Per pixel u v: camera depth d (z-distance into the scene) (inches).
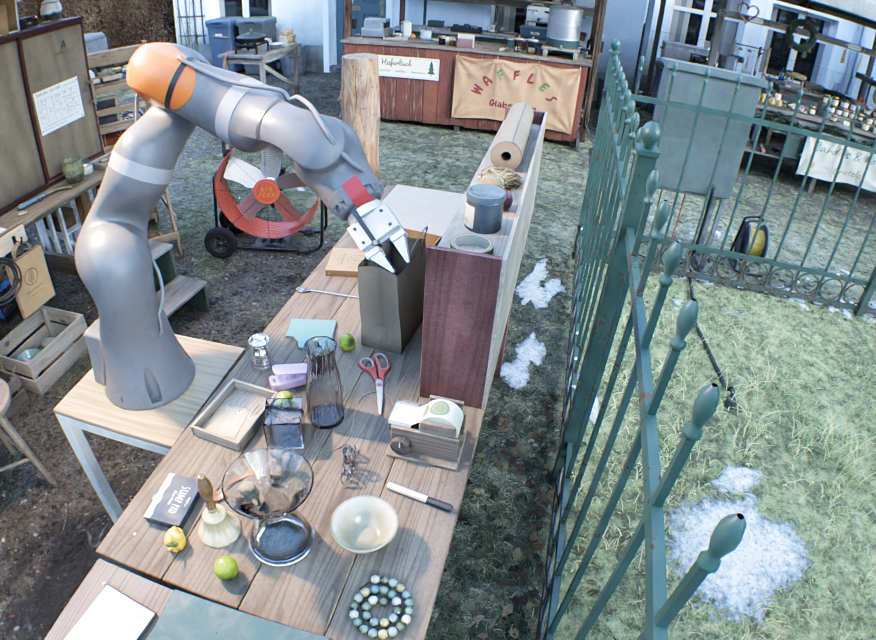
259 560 36.64
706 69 109.57
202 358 56.76
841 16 235.39
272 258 137.45
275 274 131.32
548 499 82.50
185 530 37.98
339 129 36.15
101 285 42.19
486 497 82.46
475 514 79.86
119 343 46.78
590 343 68.92
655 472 31.35
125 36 344.31
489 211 47.50
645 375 38.59
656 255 137.25
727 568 71.91
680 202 182.94
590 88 216.36
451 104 224.78
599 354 68.73
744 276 133.75
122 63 373.64
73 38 89.29
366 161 38.68
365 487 42.56
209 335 110.97
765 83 111.39
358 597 34.35
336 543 38.29
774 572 70.90
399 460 44.98
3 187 83.26
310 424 47.67
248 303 120.96
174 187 173.26
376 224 37.84
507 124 66.49
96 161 101.99
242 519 39.29
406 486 42.86
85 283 42.90
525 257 143.83
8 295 78.40
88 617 28.85
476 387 48.95
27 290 83.70
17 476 77.44
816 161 195.96
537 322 119.87
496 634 64.62
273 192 130.20
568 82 206.17
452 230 49.10
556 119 216.09
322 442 46.08
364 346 56.87
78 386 51.84
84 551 68.78
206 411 46.67
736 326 122.66
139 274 43.76
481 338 45.83
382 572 36.63
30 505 73.45
